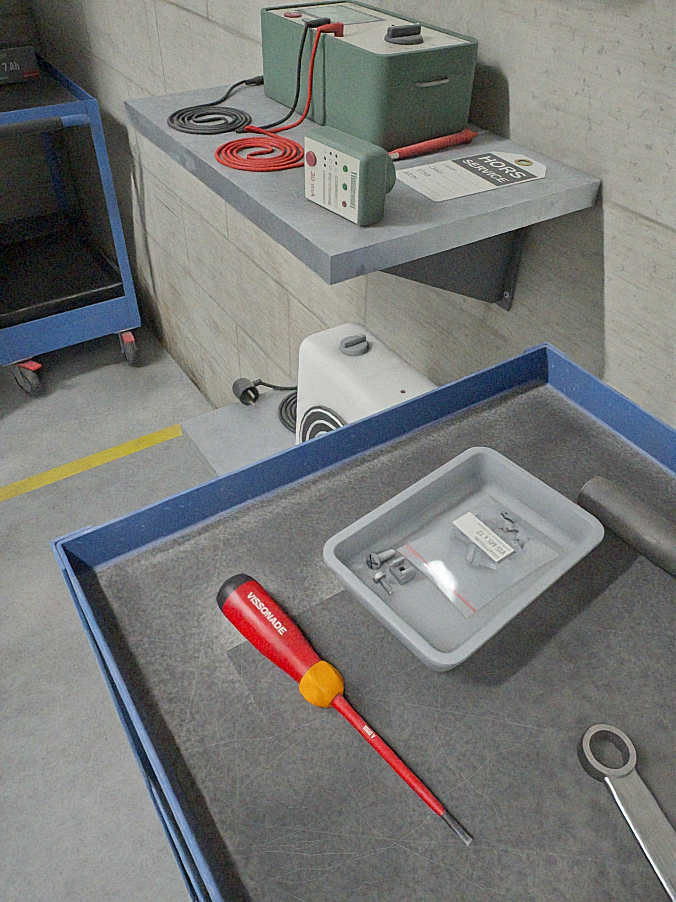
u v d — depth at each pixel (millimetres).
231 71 1191
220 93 825
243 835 355
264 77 802
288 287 1302
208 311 1734
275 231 590
